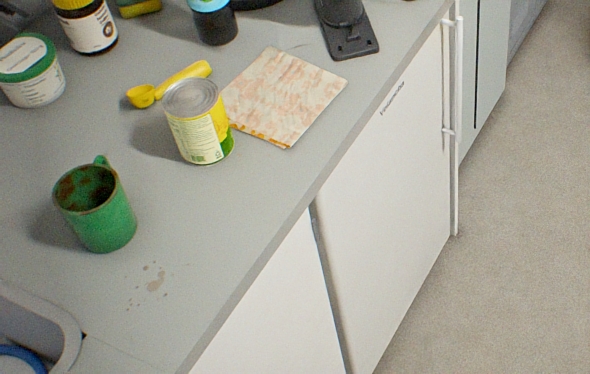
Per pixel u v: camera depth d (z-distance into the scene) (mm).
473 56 2060
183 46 1309
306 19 1352
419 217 1805
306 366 1415
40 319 1011
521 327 1996
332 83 1245
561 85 2519
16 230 1084
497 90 2392
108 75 1267
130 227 1061
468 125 2228
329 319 1444
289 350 1321
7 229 1085
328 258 1416
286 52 1301
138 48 1306
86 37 1260
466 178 2287
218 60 1289
